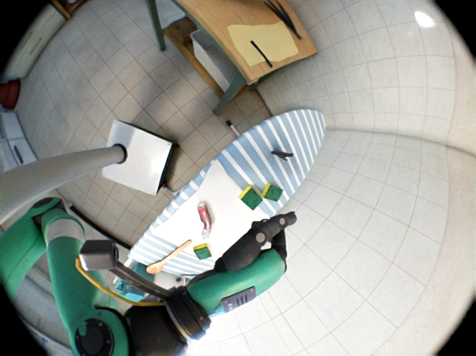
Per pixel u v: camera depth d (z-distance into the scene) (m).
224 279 0.089
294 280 0.313
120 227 0.919
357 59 0.257
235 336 0.226
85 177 0.608
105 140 0.642
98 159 0.333
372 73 0.248
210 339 0.235
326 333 0.123
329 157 0.597
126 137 0.551
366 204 0.312
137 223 1.008
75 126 0.422
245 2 0.174
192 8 0.142
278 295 0.300
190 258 0.394
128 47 0.410
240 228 0.438
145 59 0.547
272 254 0.115
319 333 0.133
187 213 0.327
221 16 0.190
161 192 1.042
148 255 0.312
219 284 0.085
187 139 0.993
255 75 0.331
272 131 0.351
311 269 0.307
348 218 0.337
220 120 1.054
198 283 0.085
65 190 0.478
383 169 0.319
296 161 0.440
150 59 0.568
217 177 0.329
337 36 0.233
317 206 0.466
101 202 0.754
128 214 0.935
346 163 0.490
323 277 0.262
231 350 0.178
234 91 0.502
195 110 0.928
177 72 0.725
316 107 0.721
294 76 0.643
